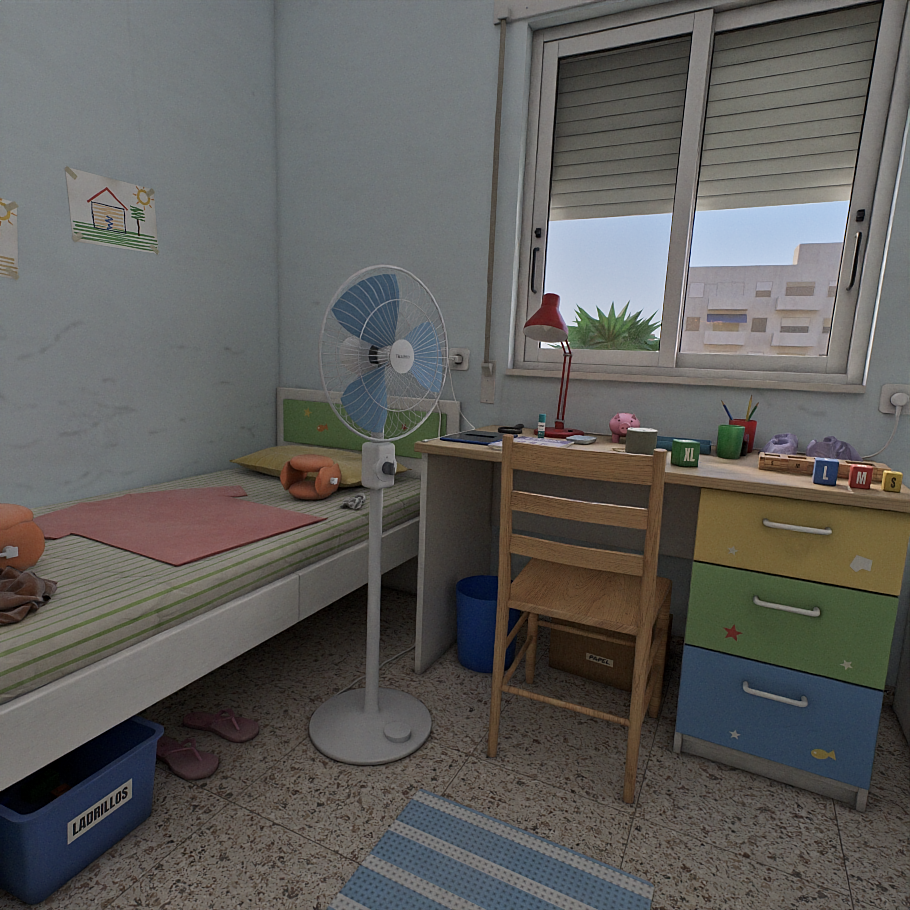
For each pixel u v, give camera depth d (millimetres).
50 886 1118
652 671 1718
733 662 1475
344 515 1844
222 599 1380
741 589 1445
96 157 1915
